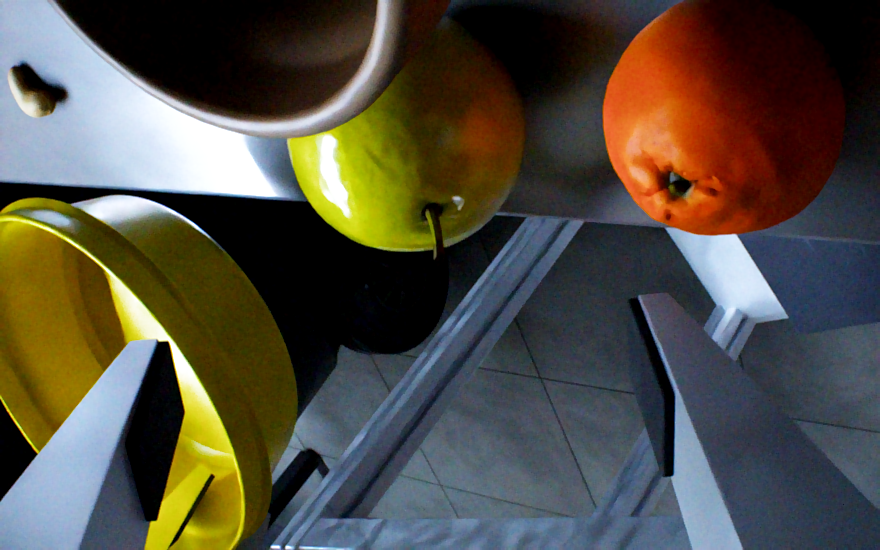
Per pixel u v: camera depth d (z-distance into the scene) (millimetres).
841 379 1653
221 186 463
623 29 308
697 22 257
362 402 2445
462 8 333
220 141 442
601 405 2006
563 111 339
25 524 157
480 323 1175
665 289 1727
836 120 261
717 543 156
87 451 173
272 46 261
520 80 340
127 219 371
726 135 253
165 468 195
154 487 186
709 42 254
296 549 1000
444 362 1138
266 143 427
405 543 896
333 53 249
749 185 258
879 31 266
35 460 172
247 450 359
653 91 259
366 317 1788
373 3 247
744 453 160
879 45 269
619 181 346
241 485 361
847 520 144
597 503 2227
